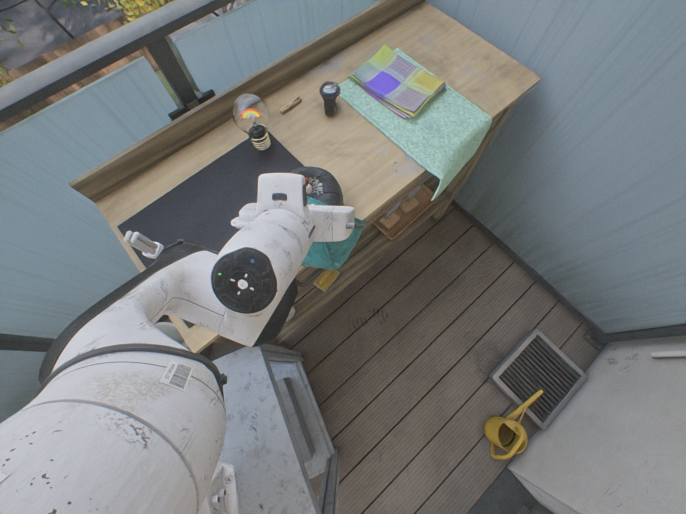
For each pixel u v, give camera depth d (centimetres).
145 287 27.9
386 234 132.5
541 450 117.8
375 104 80.9
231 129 78.9
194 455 15.1
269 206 40.7
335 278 127.2
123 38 56.5
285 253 31.7
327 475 96.1
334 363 139.9
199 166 75.0
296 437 107.6
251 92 78.5
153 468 12.9
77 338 19.4
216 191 71.9
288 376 124.2
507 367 134.0
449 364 139.2
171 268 33.5
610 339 133.1
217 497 54.5
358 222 67.8
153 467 12.9
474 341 142.7
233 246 29.5
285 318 37.4
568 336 143.0
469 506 120.5
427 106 80.5
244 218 48.1
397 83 81.8
